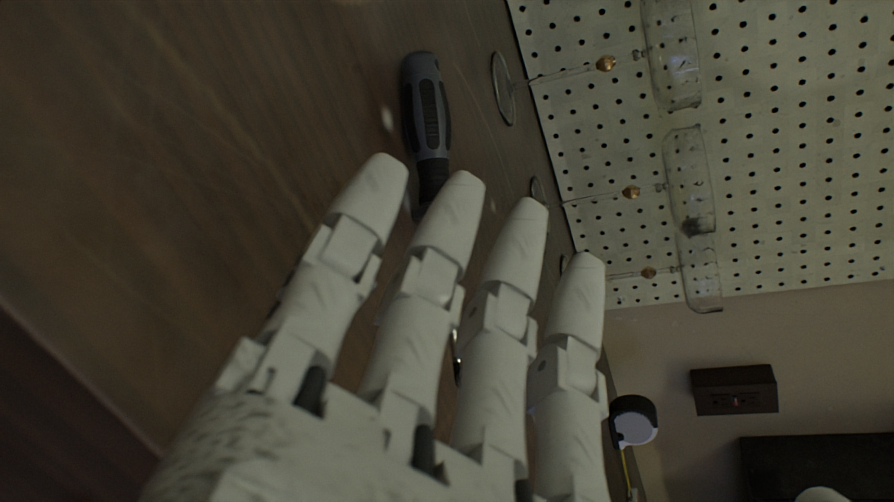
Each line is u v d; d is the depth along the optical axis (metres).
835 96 0.637
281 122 0.222
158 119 0.167
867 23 0.590
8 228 0.126
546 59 0.666
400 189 0.138
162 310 0.159
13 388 0.143
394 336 0.114
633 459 1.105
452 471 0.090
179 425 0.158
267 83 0.218
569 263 0.164
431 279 0.130
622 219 0.778
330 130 0.255
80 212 0.141
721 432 1.047
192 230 0.173
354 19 0.293
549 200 0.712
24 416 0.150
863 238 0.735
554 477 0.115
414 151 0.323
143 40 0.167
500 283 0.144
